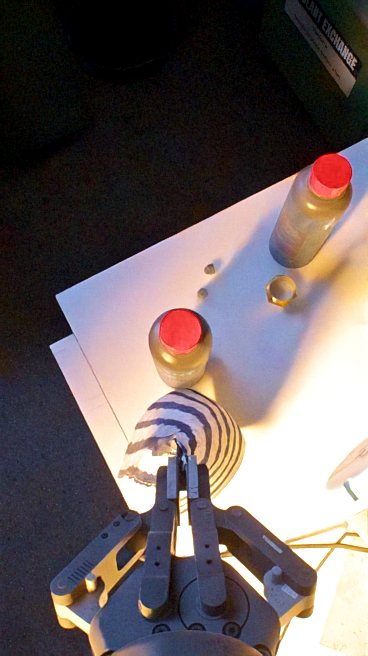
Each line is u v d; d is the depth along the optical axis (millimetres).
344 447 577
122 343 603
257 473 571
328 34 1253
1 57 1175
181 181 1585
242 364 598
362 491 372
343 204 477
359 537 540
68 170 1595
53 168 1596
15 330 1483
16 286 1512
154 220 1557
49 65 1267
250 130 1624
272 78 1666
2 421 1427
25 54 1202
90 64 1555
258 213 639
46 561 1347
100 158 1603
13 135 1424
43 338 1478
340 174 453
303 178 480
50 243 1542
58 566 1344
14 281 1516
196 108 1642
